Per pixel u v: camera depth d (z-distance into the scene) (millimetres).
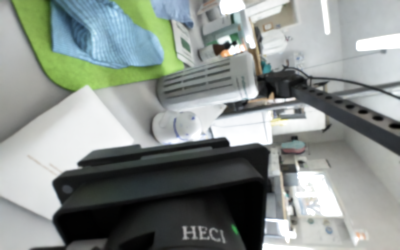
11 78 119
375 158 3224
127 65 229
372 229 2342
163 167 73
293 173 3617
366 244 2187
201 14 590
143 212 53
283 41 3659
